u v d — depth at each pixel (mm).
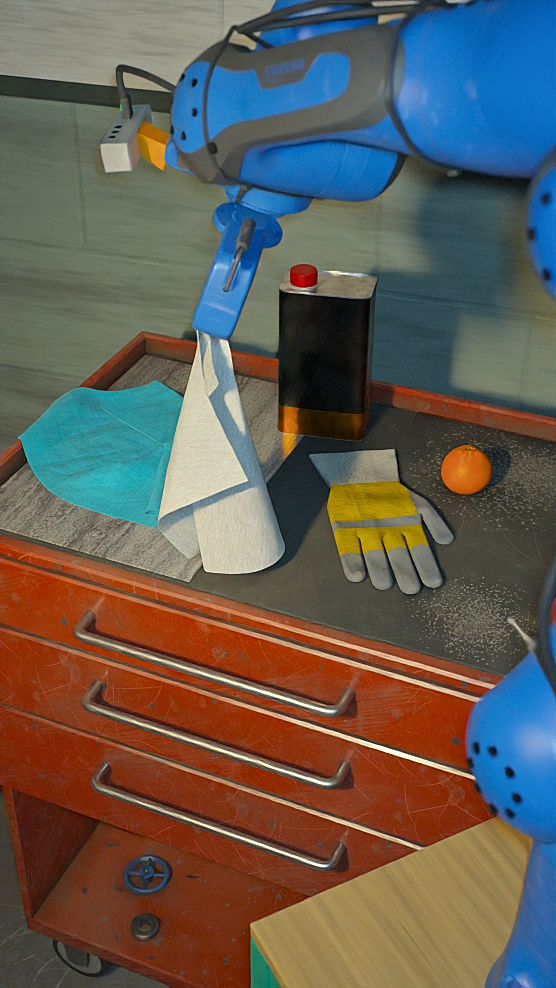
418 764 1285
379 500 1414
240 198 1040
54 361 2036
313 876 1453
